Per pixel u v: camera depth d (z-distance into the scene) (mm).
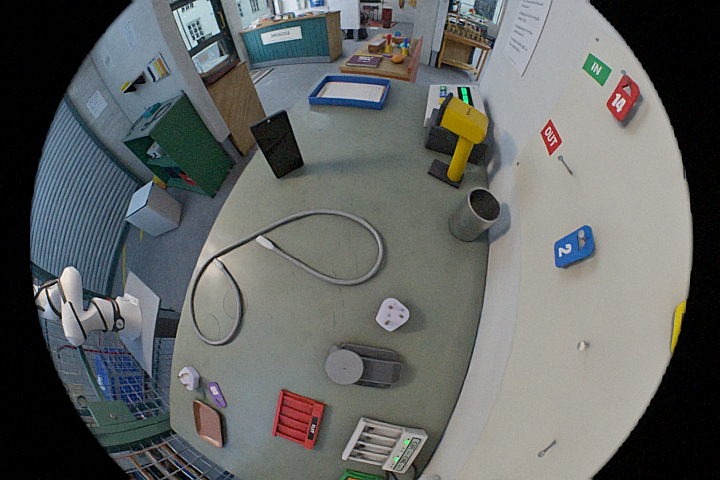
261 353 313
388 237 390
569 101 127
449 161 460
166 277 1243
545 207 205
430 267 369
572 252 131
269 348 317
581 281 120
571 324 117
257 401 276
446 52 2308
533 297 196
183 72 629
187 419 229
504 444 109
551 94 174
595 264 104
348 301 349
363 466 226
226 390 278
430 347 317
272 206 418
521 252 249
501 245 335
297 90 2071
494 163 419
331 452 240
